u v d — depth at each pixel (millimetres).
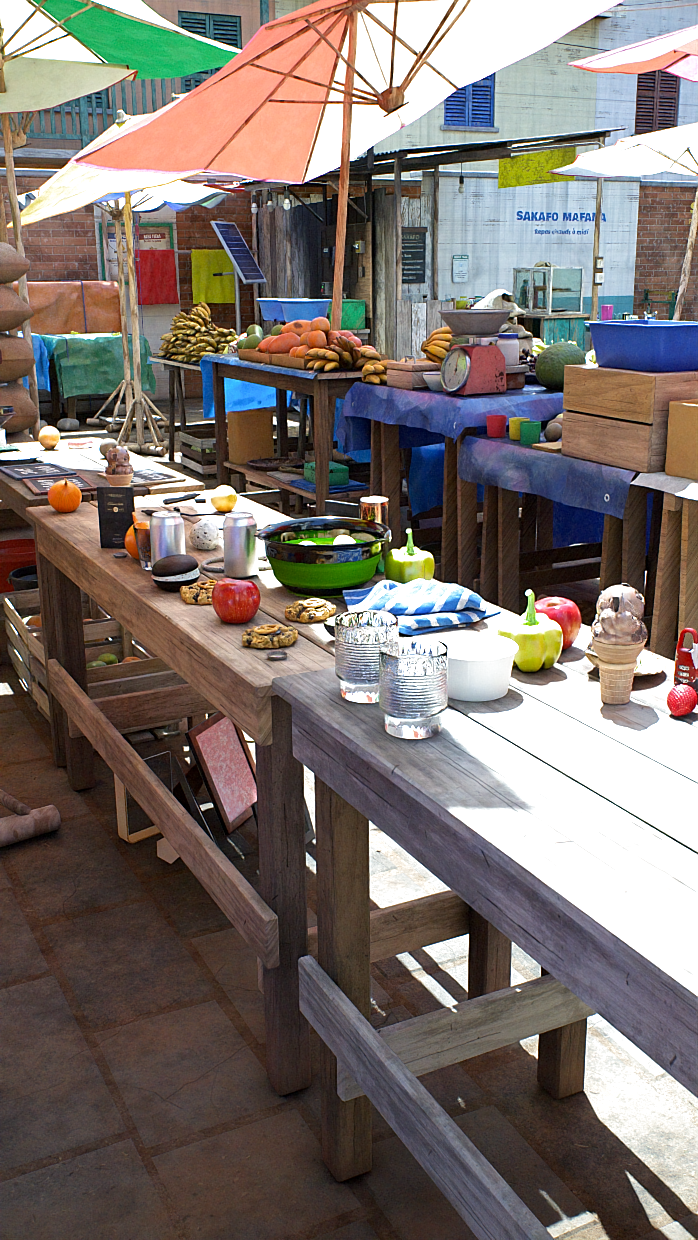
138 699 3159
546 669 1678
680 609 3340
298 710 1590
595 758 1374
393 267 10252
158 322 12486
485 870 1233
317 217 11123
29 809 2884
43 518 2897
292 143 5950
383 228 10317
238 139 5584
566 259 14558
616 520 3581
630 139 8641
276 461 5902
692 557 3300
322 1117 1821
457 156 10257
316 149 6196
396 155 10014
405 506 6284
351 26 5145
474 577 4403
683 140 8846
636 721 1483
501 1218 1305
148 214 12170
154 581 2227
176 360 8065
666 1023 998
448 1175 1408
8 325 5058
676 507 3275
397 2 4745
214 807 2909
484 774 1335
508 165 12257
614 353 3480
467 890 1273
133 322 8704
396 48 5533
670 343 3321
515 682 1627
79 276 12012
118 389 10432
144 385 10744
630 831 1198
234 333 7610
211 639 1935
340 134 6084
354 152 6260
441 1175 1424
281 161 6048
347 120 5295
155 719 3196
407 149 9946
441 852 1314
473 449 4076
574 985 1114
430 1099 1458
